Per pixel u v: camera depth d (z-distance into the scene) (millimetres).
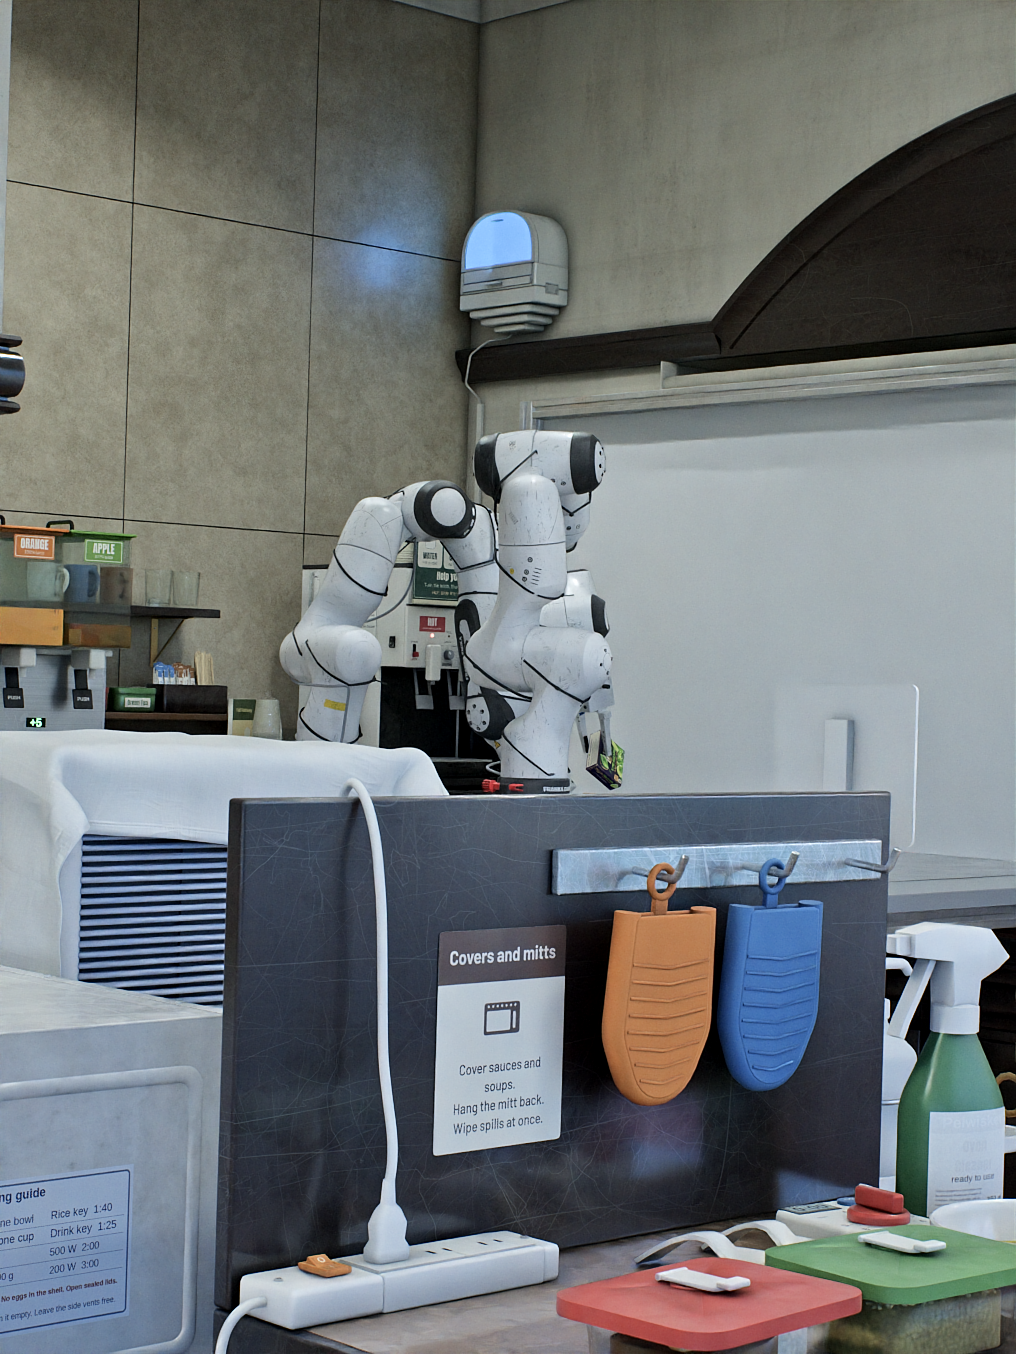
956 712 4803
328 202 6774
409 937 1559
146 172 6377
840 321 6093
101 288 6293
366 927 1536
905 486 4904
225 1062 1478
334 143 6784
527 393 6953
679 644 5328
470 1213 1598
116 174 6316
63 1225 1623
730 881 1746
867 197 6026
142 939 2274
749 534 5193
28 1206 1605
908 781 2019
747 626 5191
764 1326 1269
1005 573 4729
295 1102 1501
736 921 1701
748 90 6372
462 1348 1406
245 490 6606
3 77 3504
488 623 4125
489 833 1603
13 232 6119
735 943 1701
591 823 1664
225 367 6555
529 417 5620
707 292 6461
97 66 6272
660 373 6491
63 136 6209
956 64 5890
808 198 6217
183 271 6459
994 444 4754
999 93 5798
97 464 6295
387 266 6918
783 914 1725
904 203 5957
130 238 6348
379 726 6238
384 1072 1512
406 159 6956
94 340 6282
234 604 6589
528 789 4070
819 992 1824
